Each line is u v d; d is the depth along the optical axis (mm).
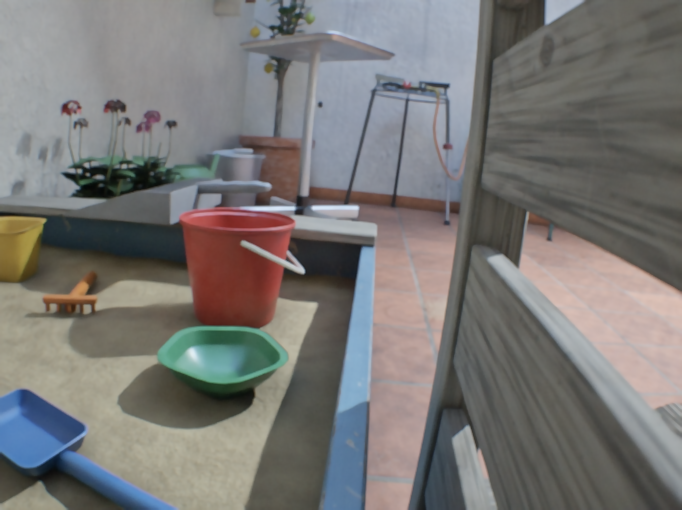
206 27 1877
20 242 619
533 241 2130
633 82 106
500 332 218
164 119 1652
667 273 89
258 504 295
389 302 1117
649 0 93
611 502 95
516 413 179
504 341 210
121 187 997
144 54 1391
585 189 138
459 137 2657
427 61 2561
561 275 1537
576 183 145
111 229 852
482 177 288
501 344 214
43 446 298
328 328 627
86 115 1134
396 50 2556
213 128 2212
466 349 285
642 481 85
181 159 1878
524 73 208
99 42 1110
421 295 1190
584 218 138
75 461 275
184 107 1820
